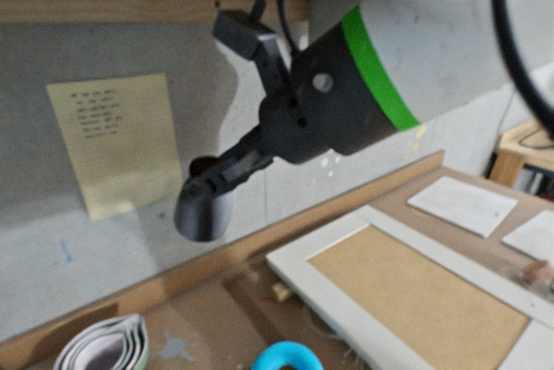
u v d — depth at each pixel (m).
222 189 0.280
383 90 0.205
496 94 1.120
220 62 0.450
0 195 0.350
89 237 0.427
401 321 0.451
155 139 0.431
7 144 0.338
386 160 0.827
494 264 0.604
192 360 0.432
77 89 0.356
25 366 0.421
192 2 0.379
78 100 0.360
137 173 0.433
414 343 0.421
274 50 0.271
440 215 0.746
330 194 0.730
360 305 0.476
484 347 0.416
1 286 0.384
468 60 0.182
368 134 0.235
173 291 0.528
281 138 0.265
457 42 0.177
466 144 1.120
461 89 0.197
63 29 0.331
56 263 0.413
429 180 0.917
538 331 0.434
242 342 0.458
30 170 0.359
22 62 0.321
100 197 0.415
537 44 0.171
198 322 0.488
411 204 0.793
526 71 0.085
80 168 0.387
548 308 0.468
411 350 0.409
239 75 0.476
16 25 0.308
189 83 0.434
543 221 0.724
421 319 0.454
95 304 0.458
